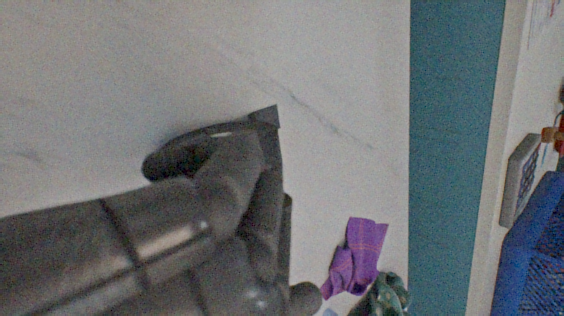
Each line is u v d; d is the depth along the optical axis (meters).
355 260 0.402
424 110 0.516
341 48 0.316
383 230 0.475
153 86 0.204
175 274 0.057
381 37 0.356
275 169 0.110
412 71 0.503
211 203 0.060
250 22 0.240
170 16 0.201
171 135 0.220
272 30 0.255
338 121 0.341
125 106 0.196
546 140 0.585
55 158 0.178
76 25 0.170
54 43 0.166
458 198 0.536
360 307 0.489
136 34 0.190
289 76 0.279
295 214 0.330
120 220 0.052
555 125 0.680
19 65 0.159
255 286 0.065
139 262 0.051
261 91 0.263
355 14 0.317
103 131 0.191
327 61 0.307
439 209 0.579
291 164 0.308
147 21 0.193
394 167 0.452
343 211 0.391
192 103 0.225
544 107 0.555
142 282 0.053
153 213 0.053
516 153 0.470
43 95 0.168
